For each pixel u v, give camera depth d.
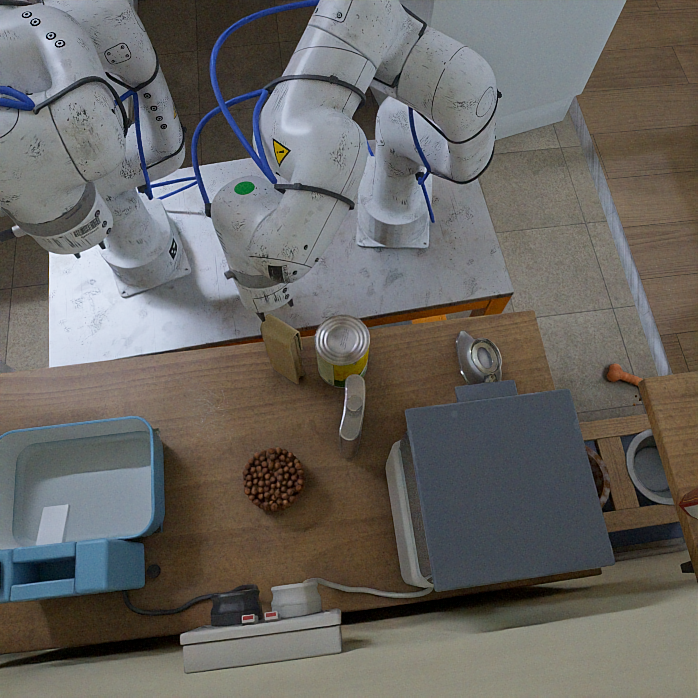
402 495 0.672
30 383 0.873
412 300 1.000
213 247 1.038
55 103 0.431
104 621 0.757
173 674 0.514
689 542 0.639
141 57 0.639
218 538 0.795
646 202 1.887
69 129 0.432
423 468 0.536
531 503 0.524
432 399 0.864
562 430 0.548
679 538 1.515
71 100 0.433
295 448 0.838
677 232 1.846
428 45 0.584
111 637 0.750
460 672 0.359
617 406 1.643
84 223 0.513
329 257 1.030
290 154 0.542
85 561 0.652
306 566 0.782
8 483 0.783
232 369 0.881
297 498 0.796
